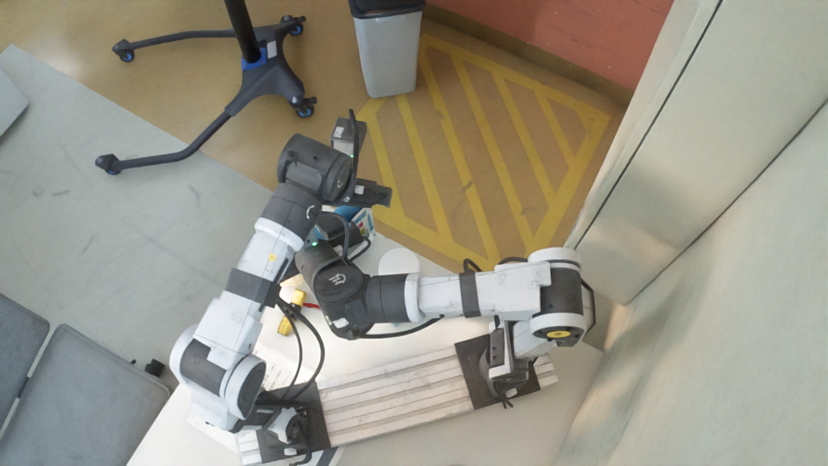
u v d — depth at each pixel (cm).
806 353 32.7
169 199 200.8
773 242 48.1
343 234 77.2
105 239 193.5
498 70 227.2
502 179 204.1
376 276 64.3
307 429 92.9
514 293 58.8
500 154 208.9
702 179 67.3
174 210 198.7
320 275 66.8
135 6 250.6
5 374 115.2
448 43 233.8
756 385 38.1
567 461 85.7
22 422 119.1
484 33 230.2
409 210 198.7
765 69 48.6
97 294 184.0
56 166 208.4
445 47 232.7
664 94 59.9
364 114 216.9
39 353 173.6
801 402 30.3
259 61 212.1
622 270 97.2
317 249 72.5
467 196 201.0
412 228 195.4
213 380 54.6
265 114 217.6
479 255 191.0
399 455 96.1
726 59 50.7
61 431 119.5
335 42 234.6
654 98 61.3
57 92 226.7
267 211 58.5
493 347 85.6
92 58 235.4
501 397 91.1
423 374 98.2
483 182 203.7
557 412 99.3
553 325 56.8
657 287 89.0
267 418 72.8
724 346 48.8
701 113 58.7
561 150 209.9
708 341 53.8
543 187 202.7
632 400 70.0
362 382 98.3
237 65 229.6
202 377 54.9
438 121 215.6
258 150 210.1
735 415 39.1
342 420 94.7
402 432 97.9
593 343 122.0
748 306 47.5
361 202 76.2
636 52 194.1
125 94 224.3
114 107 221.1
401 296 61.3
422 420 94.7
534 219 197.2
